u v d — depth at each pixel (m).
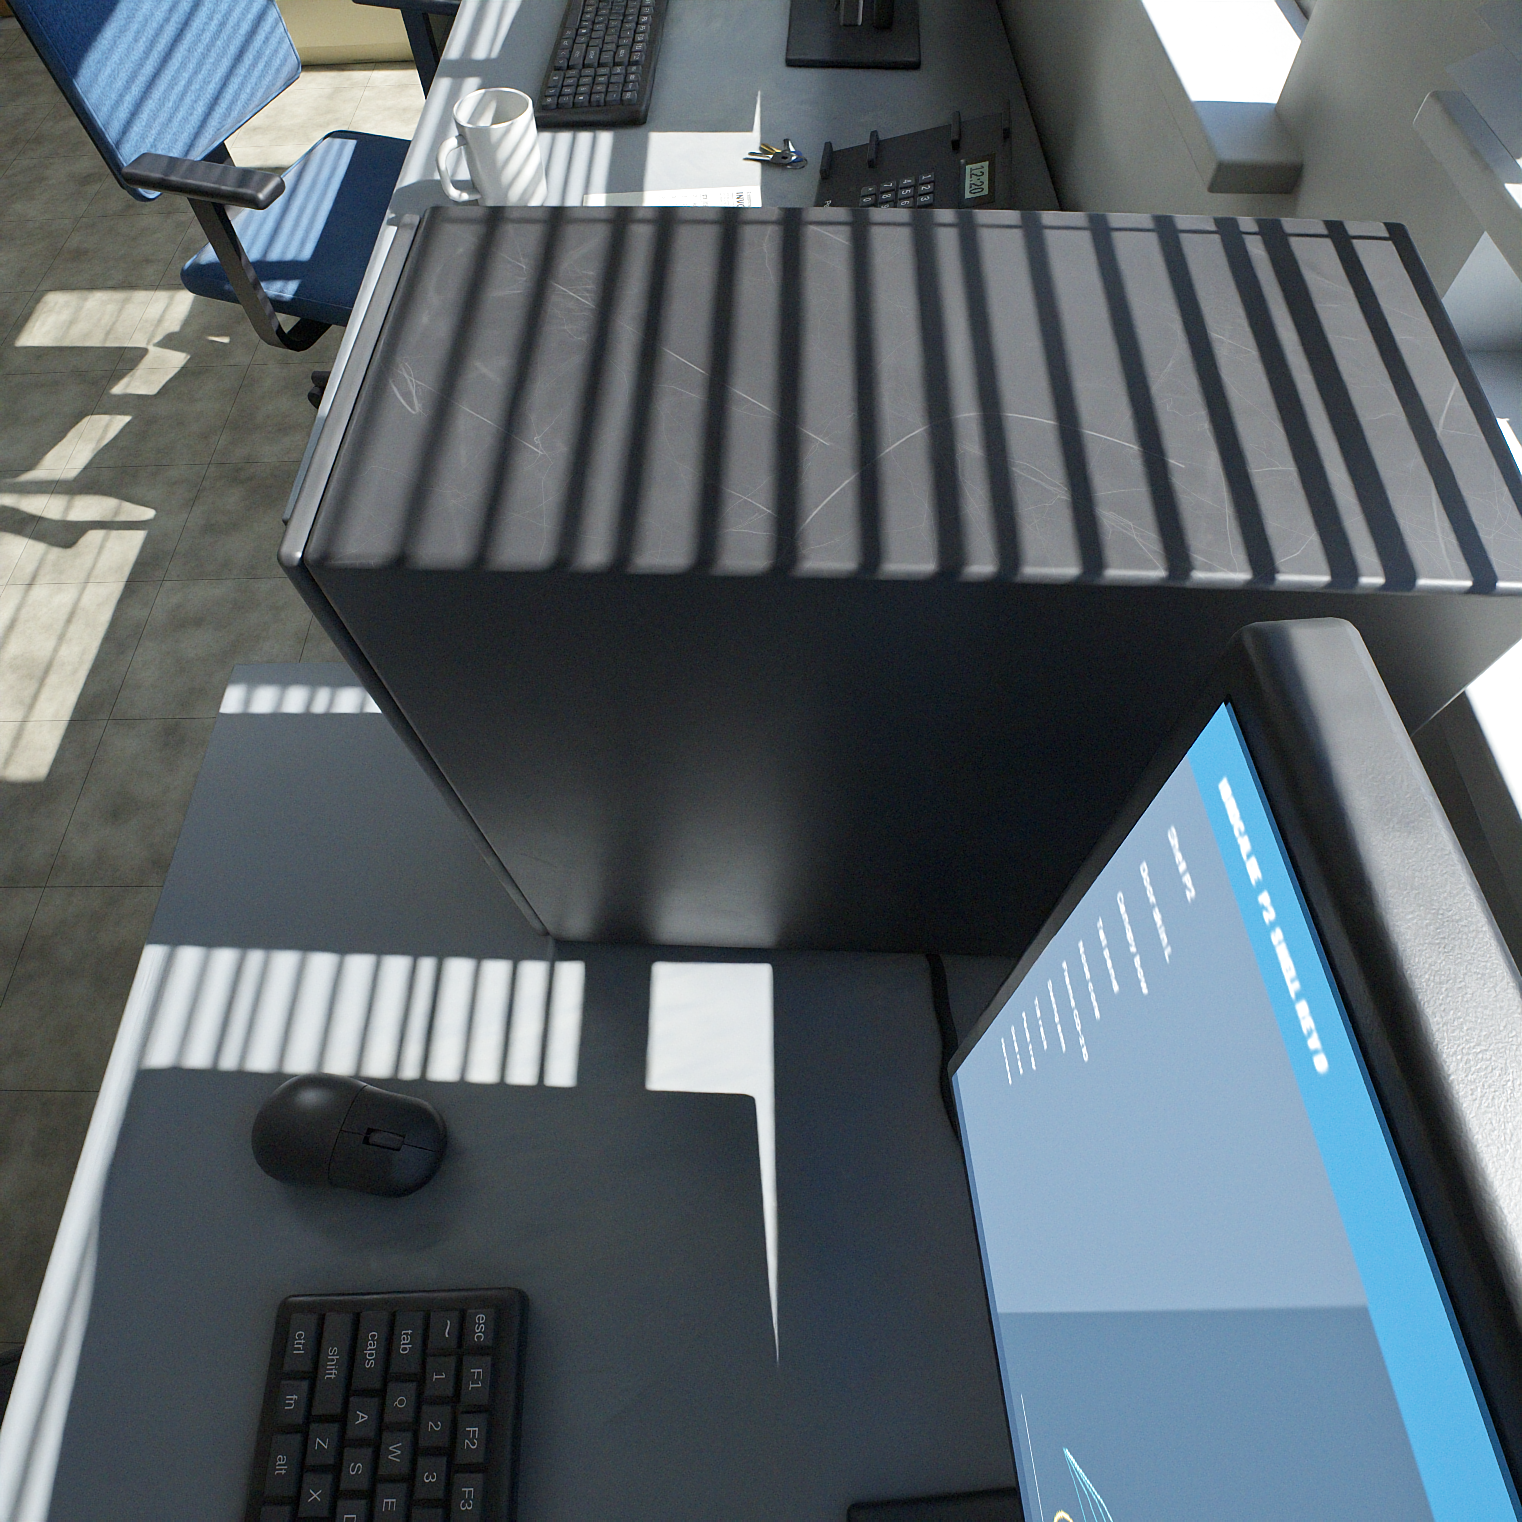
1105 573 0.280
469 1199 0.546
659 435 0.308
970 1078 0.412
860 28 1.218
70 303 2.187
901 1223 0.537
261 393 2.011
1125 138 0.871
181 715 1.605
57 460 1.922
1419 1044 0.134
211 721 1.598
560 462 0.303
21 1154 1.256
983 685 0.331
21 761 1.564
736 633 0.310
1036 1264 0.328
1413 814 0.152
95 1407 0.495
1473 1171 0.126
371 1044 0.591
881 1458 0.482
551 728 0.370
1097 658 0.314
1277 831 0.162
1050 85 1.092
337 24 2.618
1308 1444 0.162
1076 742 0.363
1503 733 0.374
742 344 0.327
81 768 1.556
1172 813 0.200
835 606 0.296
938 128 1.011
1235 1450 0.189
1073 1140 0.280
